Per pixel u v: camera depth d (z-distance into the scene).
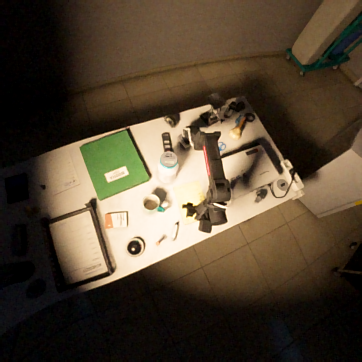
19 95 1.792
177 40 2.049
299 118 2.436
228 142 1.247
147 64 2.193
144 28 1.760
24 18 1.423
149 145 1.161
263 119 2.335
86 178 1.042
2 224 0.895
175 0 1.627
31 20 1.432
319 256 1.852
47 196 0.979
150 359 1.375
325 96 2.708
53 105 2.012
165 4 1.623
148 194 1.060
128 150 1.089
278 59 2.824
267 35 2.421
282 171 1.223
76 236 0.928
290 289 1.706
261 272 1.731
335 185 1.563
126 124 2.051
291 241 1.868
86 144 1.072
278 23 2.304
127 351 1.372
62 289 0.827
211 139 0.767
